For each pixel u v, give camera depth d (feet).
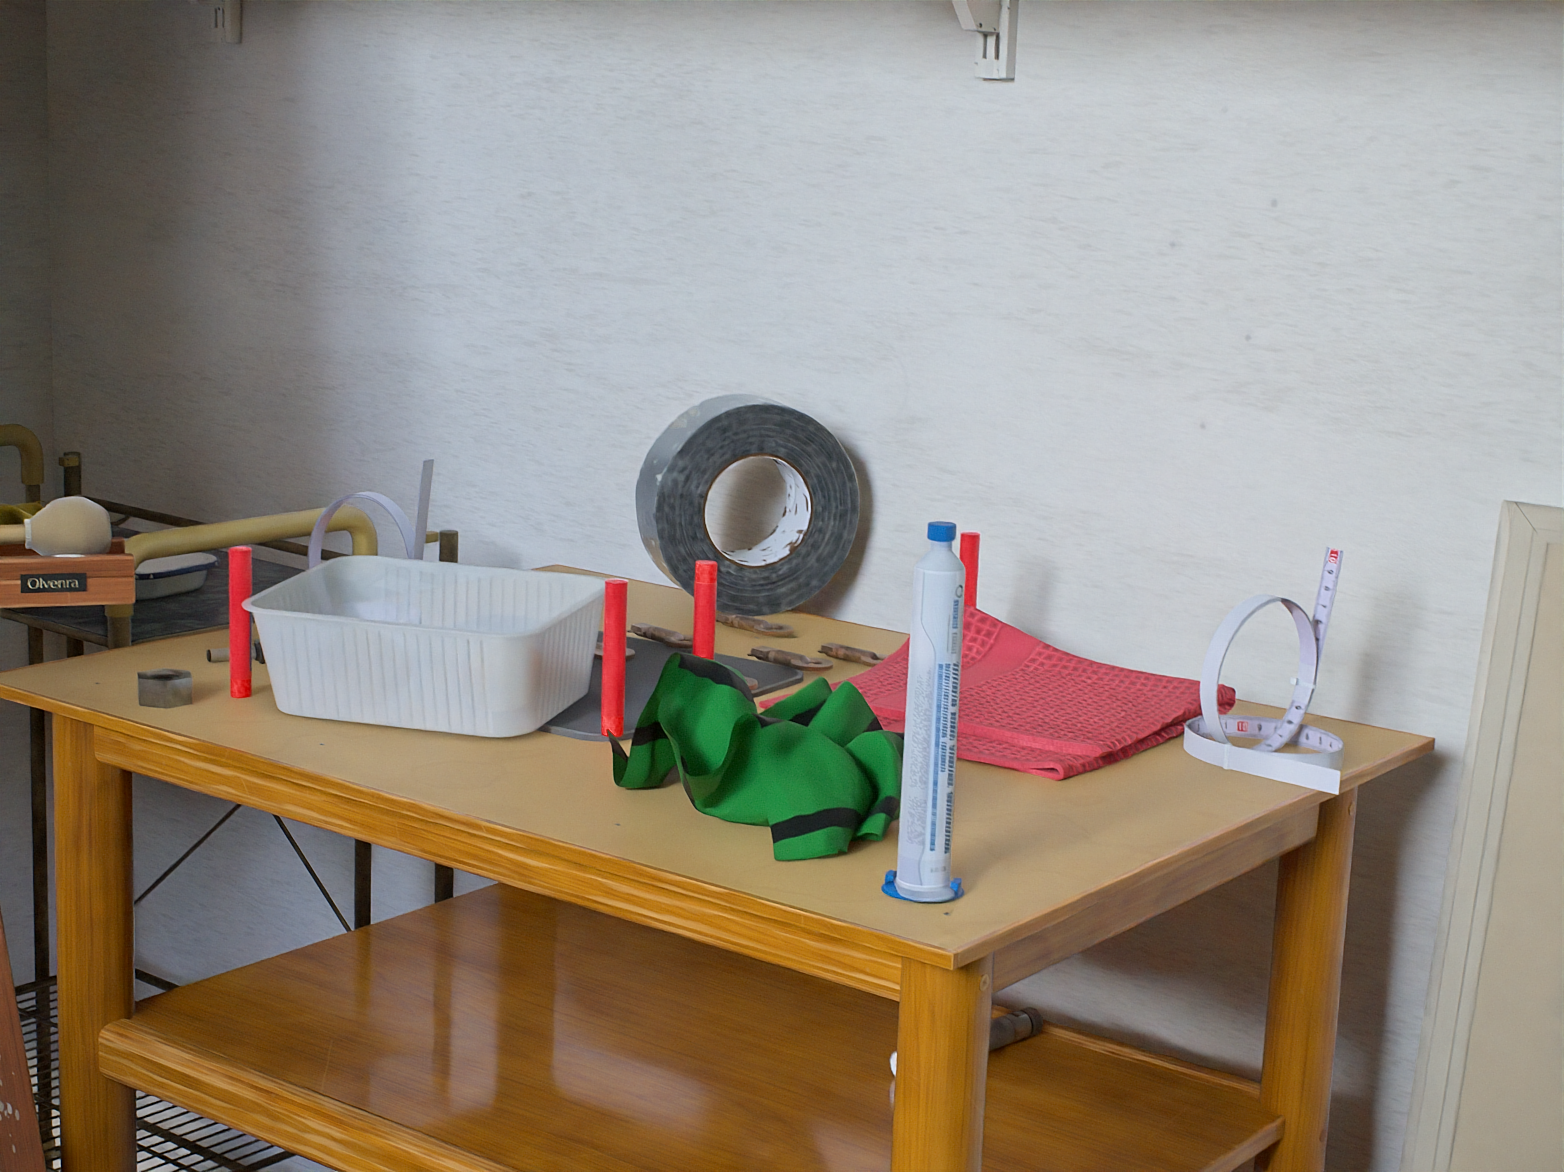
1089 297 5.618
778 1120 4.875
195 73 7.285
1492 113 5.013
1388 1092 5.442
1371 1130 5.479
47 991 7.597
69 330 7.790
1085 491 5.692
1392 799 5.343
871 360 5.996
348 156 6.956
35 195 7.720
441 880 6.609
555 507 6.671
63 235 7.745
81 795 5.072
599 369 6.513
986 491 5.851
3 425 7.185
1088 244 5.601
